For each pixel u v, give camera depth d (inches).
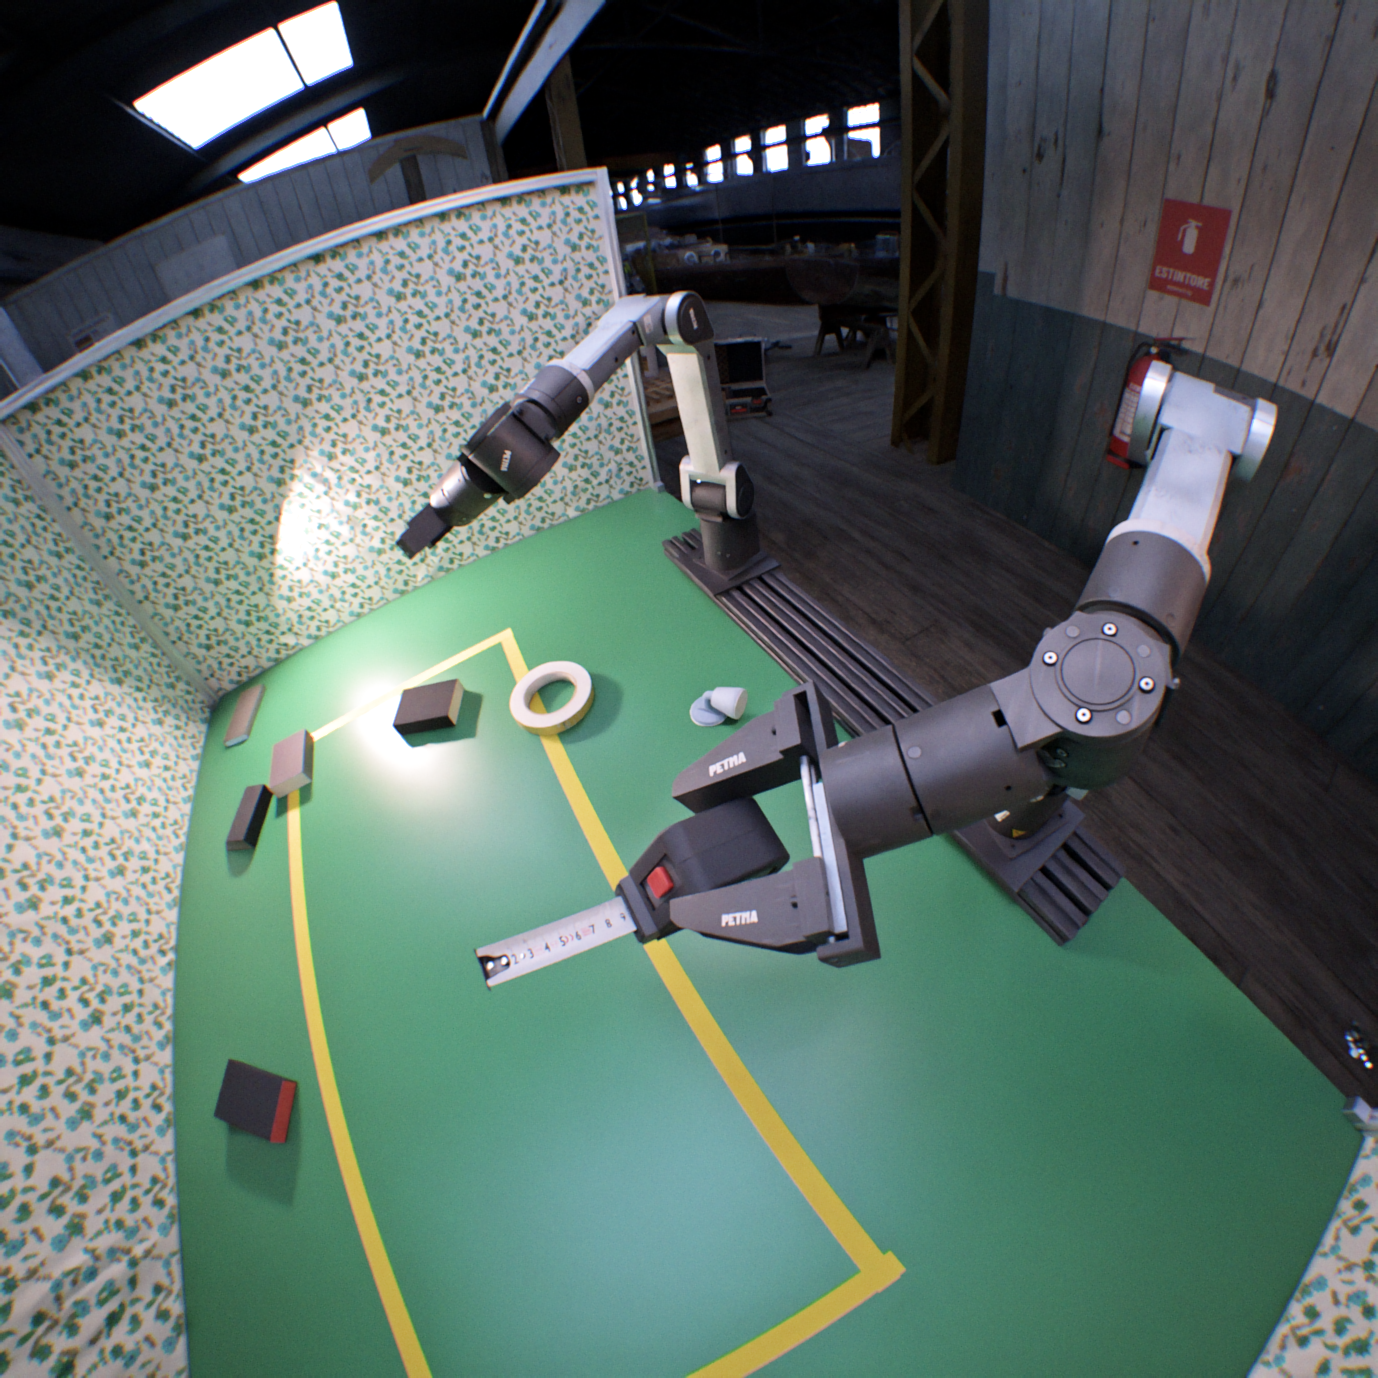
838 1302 9.17
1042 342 72.37
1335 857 41.23
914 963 17.15
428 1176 11.96
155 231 70.63
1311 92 21.64
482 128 104.28
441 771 25.10
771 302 322.02
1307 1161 8.27
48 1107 7.01
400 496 32.94
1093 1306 7.54
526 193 25.02
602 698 27.86
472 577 37.82
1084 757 7.50
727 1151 13.10
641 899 11.38
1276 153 28.21
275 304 20.66
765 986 17.18
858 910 7.86
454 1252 10.11
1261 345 42.62
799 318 266.39
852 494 108.28
